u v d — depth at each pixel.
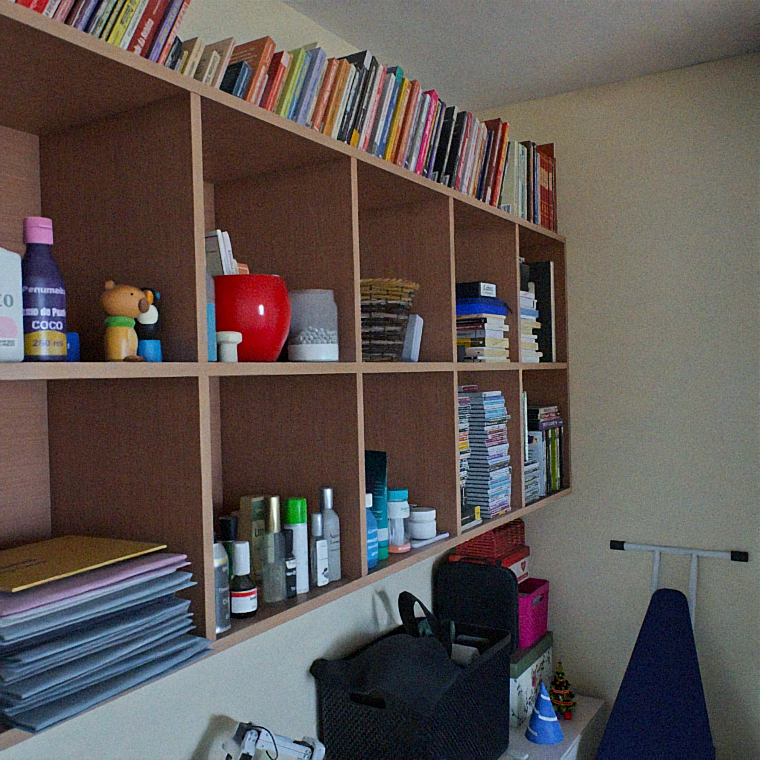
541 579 2.433
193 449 1.059
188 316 1.057
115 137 1.125
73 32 0.887
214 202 1.546
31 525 1.196
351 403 1.387
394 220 1.778
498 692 1.975
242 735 1.439
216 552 1.105
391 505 1.555
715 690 2.186
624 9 1.827
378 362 1.483
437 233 1.721
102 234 1.144
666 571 2.247
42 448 1.214
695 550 2.185
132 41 1.115
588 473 2.359
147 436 1.105
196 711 1.490
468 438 1.922
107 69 0.964
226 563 1.115
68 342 1.118
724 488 2.161
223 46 1.280
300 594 1.284
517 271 2.037
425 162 1.676
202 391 1.055
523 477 2.051
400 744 1.683
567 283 2.379
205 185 1.527
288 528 1.291
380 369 1.445
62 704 0.848
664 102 2.219
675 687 2.015
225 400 1.543
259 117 1.161
